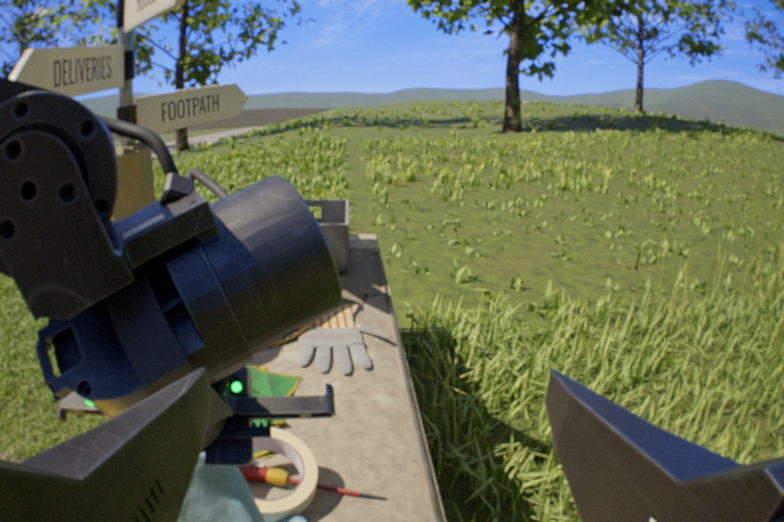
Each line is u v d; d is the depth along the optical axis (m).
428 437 1.136
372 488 0.492
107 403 0.147
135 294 0.156
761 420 1.099
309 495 0.444
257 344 0.180
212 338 0.161
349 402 0.654
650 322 1.754
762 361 1.420
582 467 0.103
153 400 0.099
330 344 0.805
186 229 0.157
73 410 0.239
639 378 1.376
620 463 0.088
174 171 0.178
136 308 0.154
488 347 1.574
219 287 0.161
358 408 0.641
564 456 0.111
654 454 0.079
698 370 1.395
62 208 0.119
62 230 0.121
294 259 0.174
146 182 1.034
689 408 1.202
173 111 1.098
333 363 0.757
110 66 0.832
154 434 0.090
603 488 0.093
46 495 0.055
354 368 0.745
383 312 0.990
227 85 1.259
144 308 0.154
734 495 0.056
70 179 0.118
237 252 0.166
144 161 1.013
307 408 0.261
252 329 0.173
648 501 0.077
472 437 1.140
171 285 0.169
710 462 0.074
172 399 0.100
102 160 0.129
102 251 0.130
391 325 0.931
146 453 0.087
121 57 0.877
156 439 0.091
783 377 1.304
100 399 0.144
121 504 0.076
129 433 0.083
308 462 0.473
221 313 0.161
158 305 0.155
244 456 0.260
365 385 0.699
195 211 0.157
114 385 0.147
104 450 0.075
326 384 0.270
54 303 0.124
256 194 0.180
